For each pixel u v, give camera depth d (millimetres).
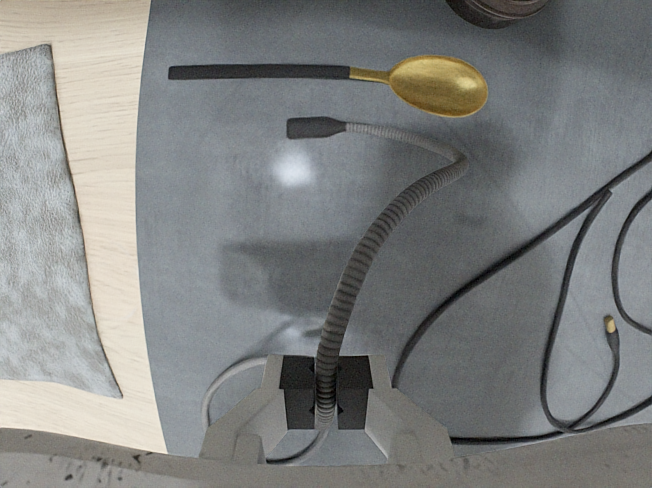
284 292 247
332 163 223
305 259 240
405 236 234
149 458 60
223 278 246
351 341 256
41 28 199
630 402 270
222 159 224
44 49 199
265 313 252
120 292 254
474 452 285
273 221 234
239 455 71
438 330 251
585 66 195
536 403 269
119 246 244
